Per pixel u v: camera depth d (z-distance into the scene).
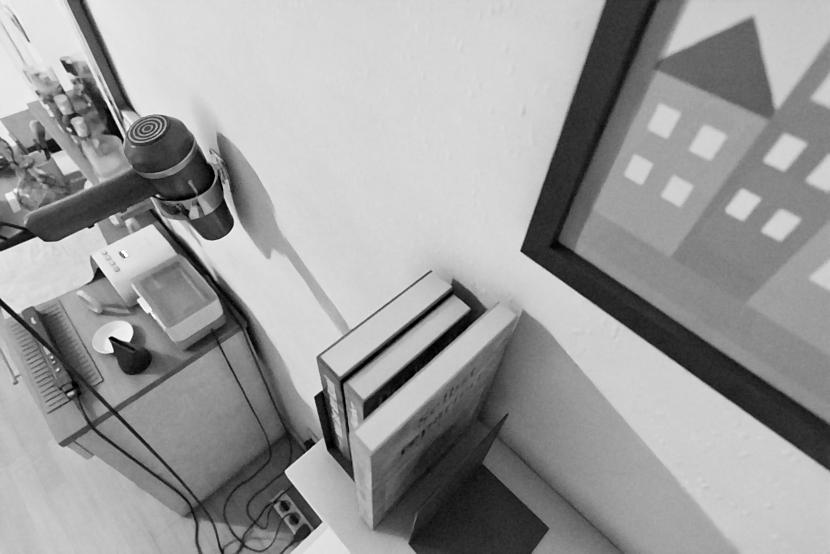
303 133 0.470
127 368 1.057
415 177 0.374
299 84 0.426
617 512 0.419
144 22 0.630
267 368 1.421
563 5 0.219
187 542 1.529
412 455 0.369
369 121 0.379
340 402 0.368
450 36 0.276
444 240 0.391
